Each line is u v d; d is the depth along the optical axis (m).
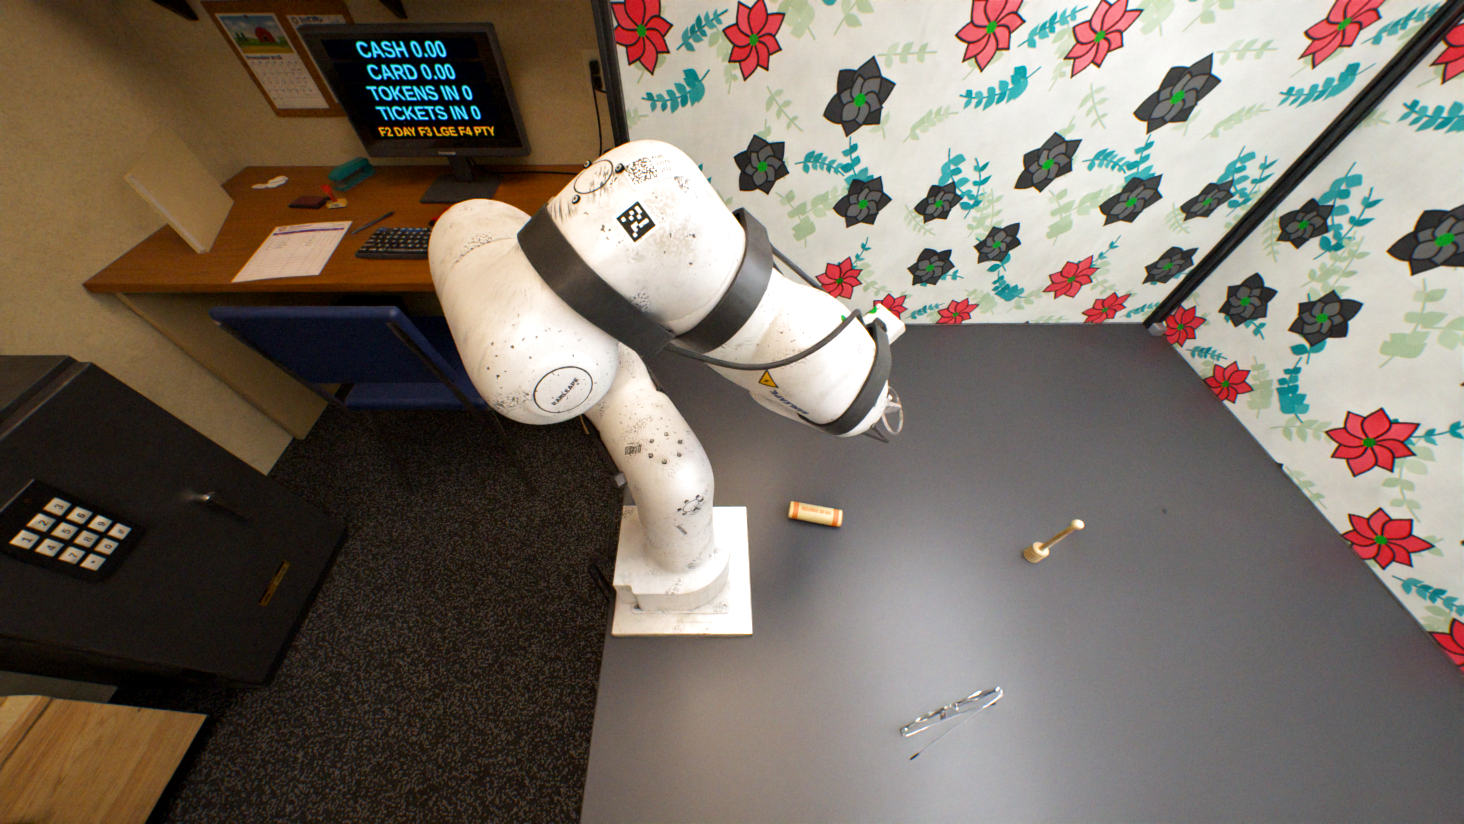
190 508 1.051
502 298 0.214
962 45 0.579
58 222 1.160
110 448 0.912
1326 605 0.598
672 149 0.214
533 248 0.208
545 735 1.199
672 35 0.571
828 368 0.286
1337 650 0.565
